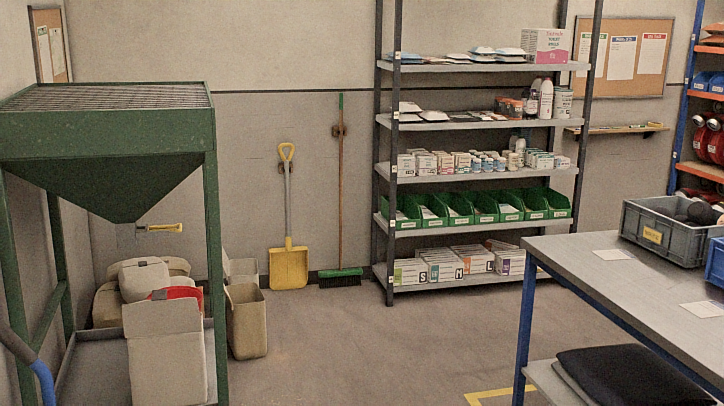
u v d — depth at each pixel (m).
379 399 3.123
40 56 2.845
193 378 2.382
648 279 2.406
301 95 4.020
